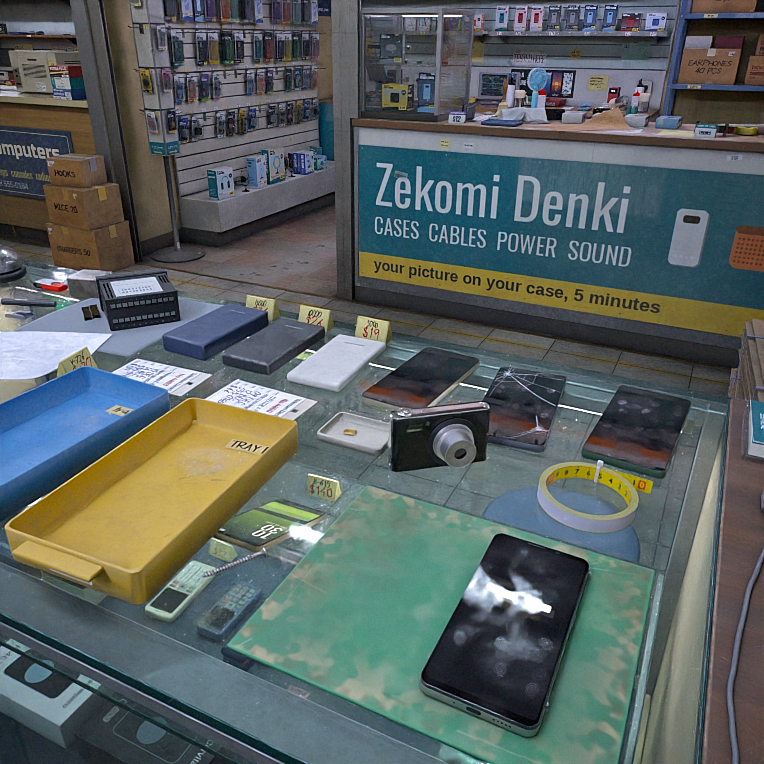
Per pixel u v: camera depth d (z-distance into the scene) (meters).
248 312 0.924
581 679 0.424
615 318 3.138
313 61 5.686
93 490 0.585
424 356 0.834
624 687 0.419
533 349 3.149
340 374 0.784
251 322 0.902
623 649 0.445
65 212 3.971
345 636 0.453
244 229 4.852
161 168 4.437
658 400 0.737
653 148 2.797
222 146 4.891
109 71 3.826
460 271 3.382
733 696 0.418
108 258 4.069
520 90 5.193
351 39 3.148
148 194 4.382
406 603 0.479
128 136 4.145
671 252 2.918
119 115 3.952
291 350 0.835
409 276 3.519
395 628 0.459
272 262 4.327
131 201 4.173
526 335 3.296
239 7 4.758
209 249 4.578
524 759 0.377
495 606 0.464
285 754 0.383
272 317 0.959
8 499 0.560
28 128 4.306
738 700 0.415
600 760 0.377
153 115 3.994
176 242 4.398
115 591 0.480
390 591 0.490
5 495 0.557
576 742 0.386
